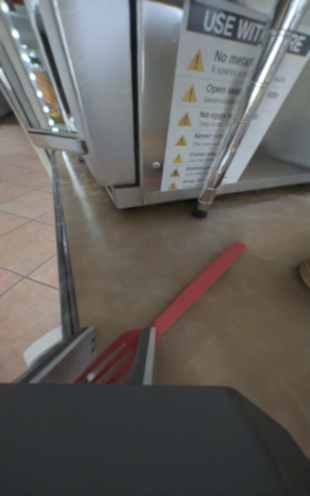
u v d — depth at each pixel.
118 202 0.204
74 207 0.238
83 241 0.185
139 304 0.133
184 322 0.124
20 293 0.786
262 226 0.228
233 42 0.115
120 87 0.116
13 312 0.718
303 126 0.201
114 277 0.151
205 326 0.123
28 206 1.370
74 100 0.119
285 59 0.135
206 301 0.138
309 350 0.114
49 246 1.033
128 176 0.177
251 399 0.094
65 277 0.148
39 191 1.582
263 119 0.174
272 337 0.119
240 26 0.110
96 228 0.204
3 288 0.801
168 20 0.097
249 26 0.111
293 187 0.347
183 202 0.269
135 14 0.094
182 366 0.103
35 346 0.488
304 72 0.149
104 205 0.247
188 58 0.114
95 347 0.108
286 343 0.117
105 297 0.136
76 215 0.223
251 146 0.199
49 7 0.085
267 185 0.282
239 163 0.216
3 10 0.289
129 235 0.198
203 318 0.127
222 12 0.102
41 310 0.731
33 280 0.845
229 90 0.139
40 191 1.583
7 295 0.775
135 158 0.174
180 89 0.127
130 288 0.143
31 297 0.774
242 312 0.132
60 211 0.229
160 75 0.116
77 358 0.083
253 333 0.121
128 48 0.102
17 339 0.642
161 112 0.136
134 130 0.152
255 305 0.138
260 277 0.160
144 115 0.133
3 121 4.570
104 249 0.177
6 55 0.115
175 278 0.154
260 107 0.162
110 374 0.098
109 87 0.114
